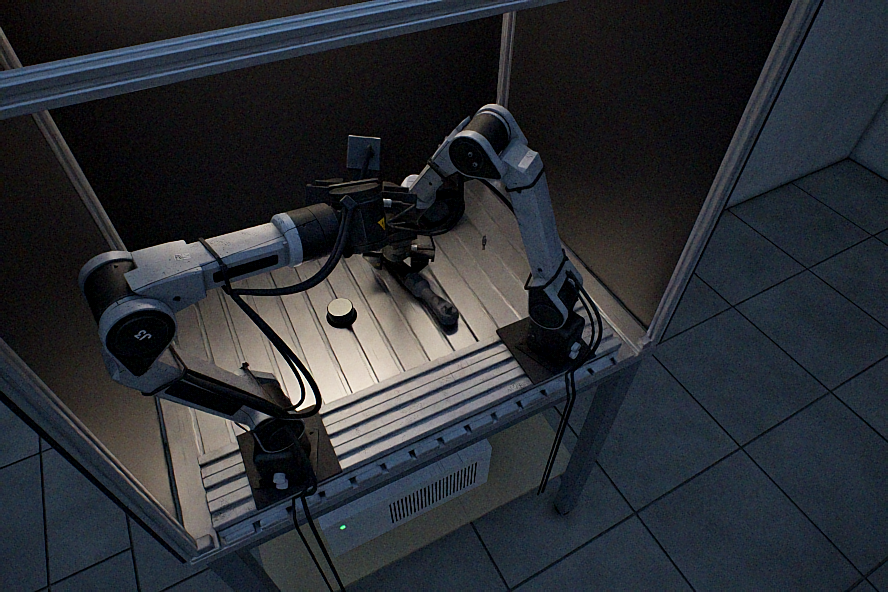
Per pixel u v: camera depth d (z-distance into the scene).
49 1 0.772
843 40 2.172
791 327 2.163
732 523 1.661
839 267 2.385
